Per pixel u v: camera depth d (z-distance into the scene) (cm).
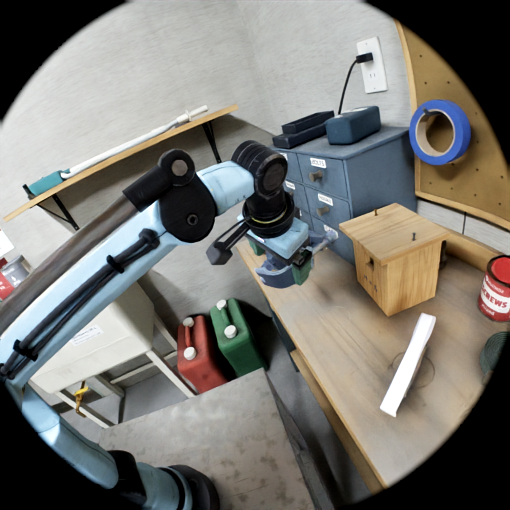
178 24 85.2
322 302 55.1
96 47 80.1
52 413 22.3
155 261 21.6
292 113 94.4
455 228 49.5
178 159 16.3
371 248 40.1
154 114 97.9
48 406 22.0
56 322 17.7
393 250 37.8
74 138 92.2
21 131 83.7
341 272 60.8
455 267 48.7
